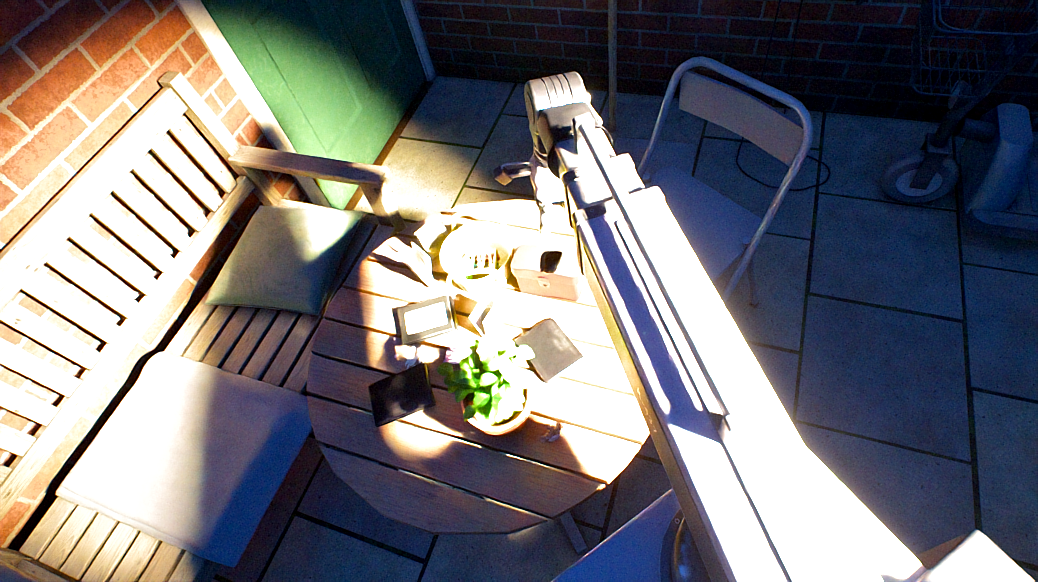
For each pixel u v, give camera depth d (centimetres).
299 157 165.5
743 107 139.4
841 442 160.6
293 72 199.6
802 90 228.4
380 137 253.6
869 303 183.0
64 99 133.5
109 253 143.4
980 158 177.8
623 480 163.5
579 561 54.8
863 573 37.6
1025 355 166.6
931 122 220.8
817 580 37.5
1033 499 146.2
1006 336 170.5
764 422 44.0
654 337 49.3
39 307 136.9
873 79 215.5
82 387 141.4
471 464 98.4
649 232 55.6
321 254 158.8
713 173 222.5
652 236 55.3
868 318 180.0
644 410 51.8
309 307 151.9
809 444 161.6
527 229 125.8
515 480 95.8
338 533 166.8
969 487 149.8
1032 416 157.2
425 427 103.8
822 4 199.9
